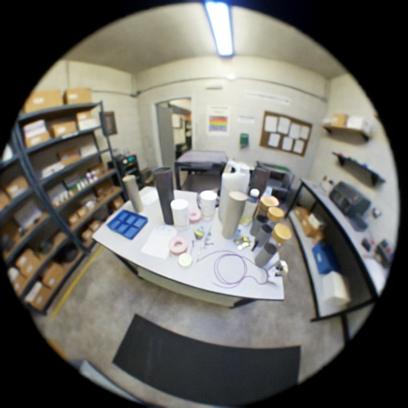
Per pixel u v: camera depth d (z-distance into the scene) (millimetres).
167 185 527
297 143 1601
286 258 1276
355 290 413
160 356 508
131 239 571
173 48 842
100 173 1551
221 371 406
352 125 482
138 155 2559
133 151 2359
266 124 1630
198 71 1324
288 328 606
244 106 1568
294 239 1514
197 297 871
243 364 433
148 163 2894
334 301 503
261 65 976
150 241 583
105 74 918
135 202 712
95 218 1605
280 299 327
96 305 761
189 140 4421
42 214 681
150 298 961
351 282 513
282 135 1637
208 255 526
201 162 1050
